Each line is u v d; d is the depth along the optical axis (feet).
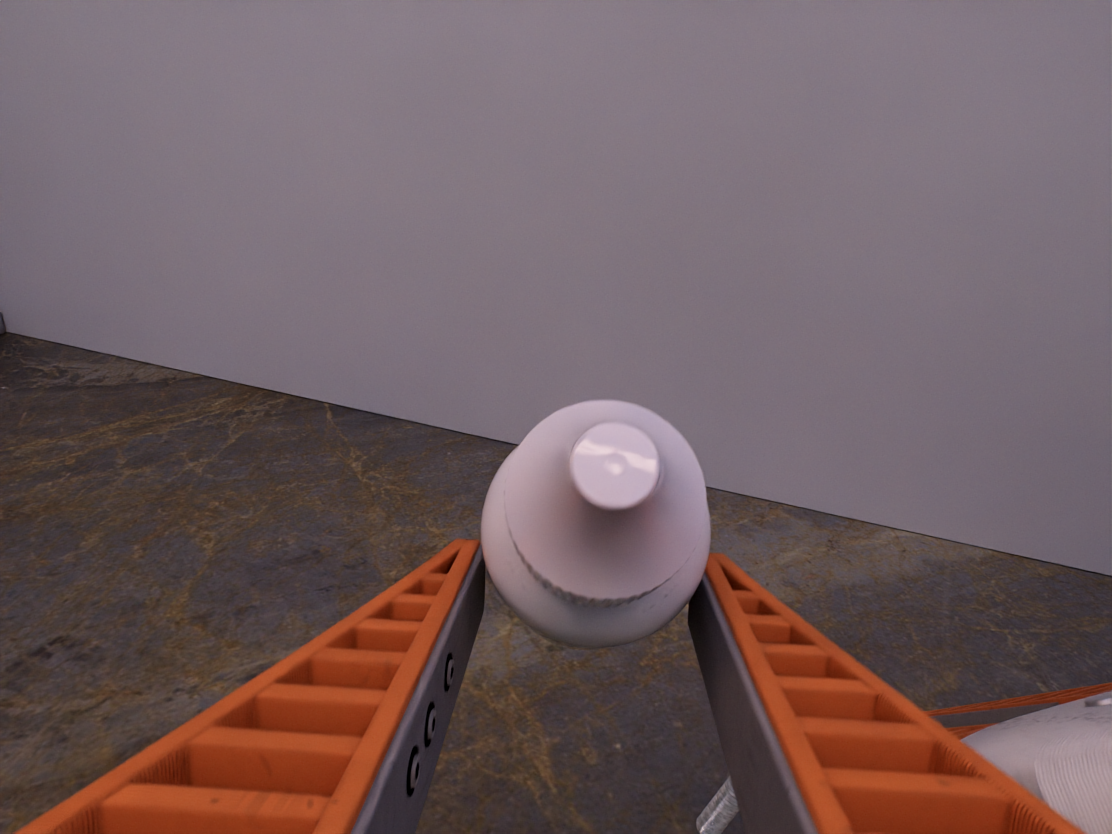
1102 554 2.265
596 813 1.440
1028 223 1.966
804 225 2.107
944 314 2.107
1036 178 1.921
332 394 2.750
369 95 2.273
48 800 1.359
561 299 2.378
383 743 0.224
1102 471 2.169
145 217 2.650
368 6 2.170
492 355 2.520
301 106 2.341
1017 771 0.418
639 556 0.274
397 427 2.664
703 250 2.205
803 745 0.232
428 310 2.513
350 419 2.682
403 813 0.235
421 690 0.260
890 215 2.042
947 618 2.041
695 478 0.293
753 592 0.358
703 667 0.360
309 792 0.222
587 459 0.248
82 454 2.329
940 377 2.179
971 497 2.298
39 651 1.650
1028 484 2.238
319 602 1.865
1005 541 2.326
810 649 0.300
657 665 1.789
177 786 0.202
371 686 0.277
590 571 0.278
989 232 1.997
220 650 1.701
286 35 2.264
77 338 2.954
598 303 2.352
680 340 2.333
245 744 0.222
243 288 2.664
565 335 2.424
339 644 0.294
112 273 2.784
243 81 2.357
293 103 2.344
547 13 2.057
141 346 2.888
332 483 2.322
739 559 2.182
